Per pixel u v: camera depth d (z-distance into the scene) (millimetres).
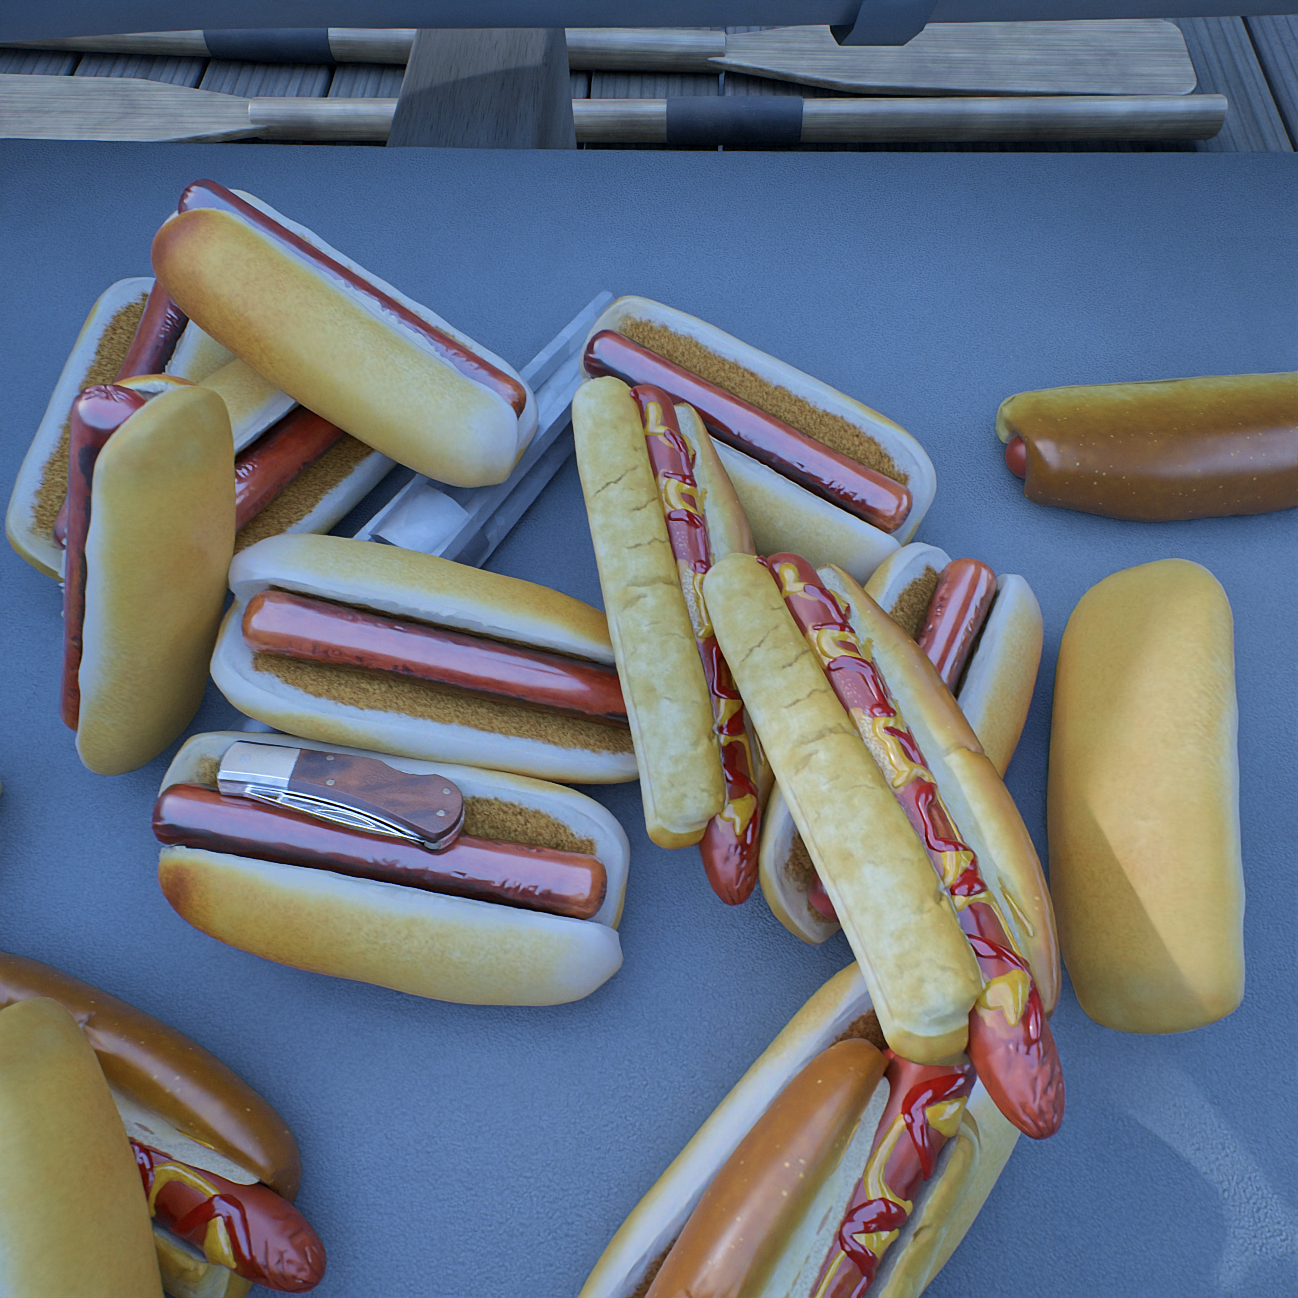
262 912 302
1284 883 355
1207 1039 331
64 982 316
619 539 333
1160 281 501
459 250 523
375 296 374
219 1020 340
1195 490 407
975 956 241
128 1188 258
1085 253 512
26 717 397
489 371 379
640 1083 328
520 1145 320
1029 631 362
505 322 497
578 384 430
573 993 316
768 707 293
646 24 511
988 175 543
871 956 246
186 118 1026
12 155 567
